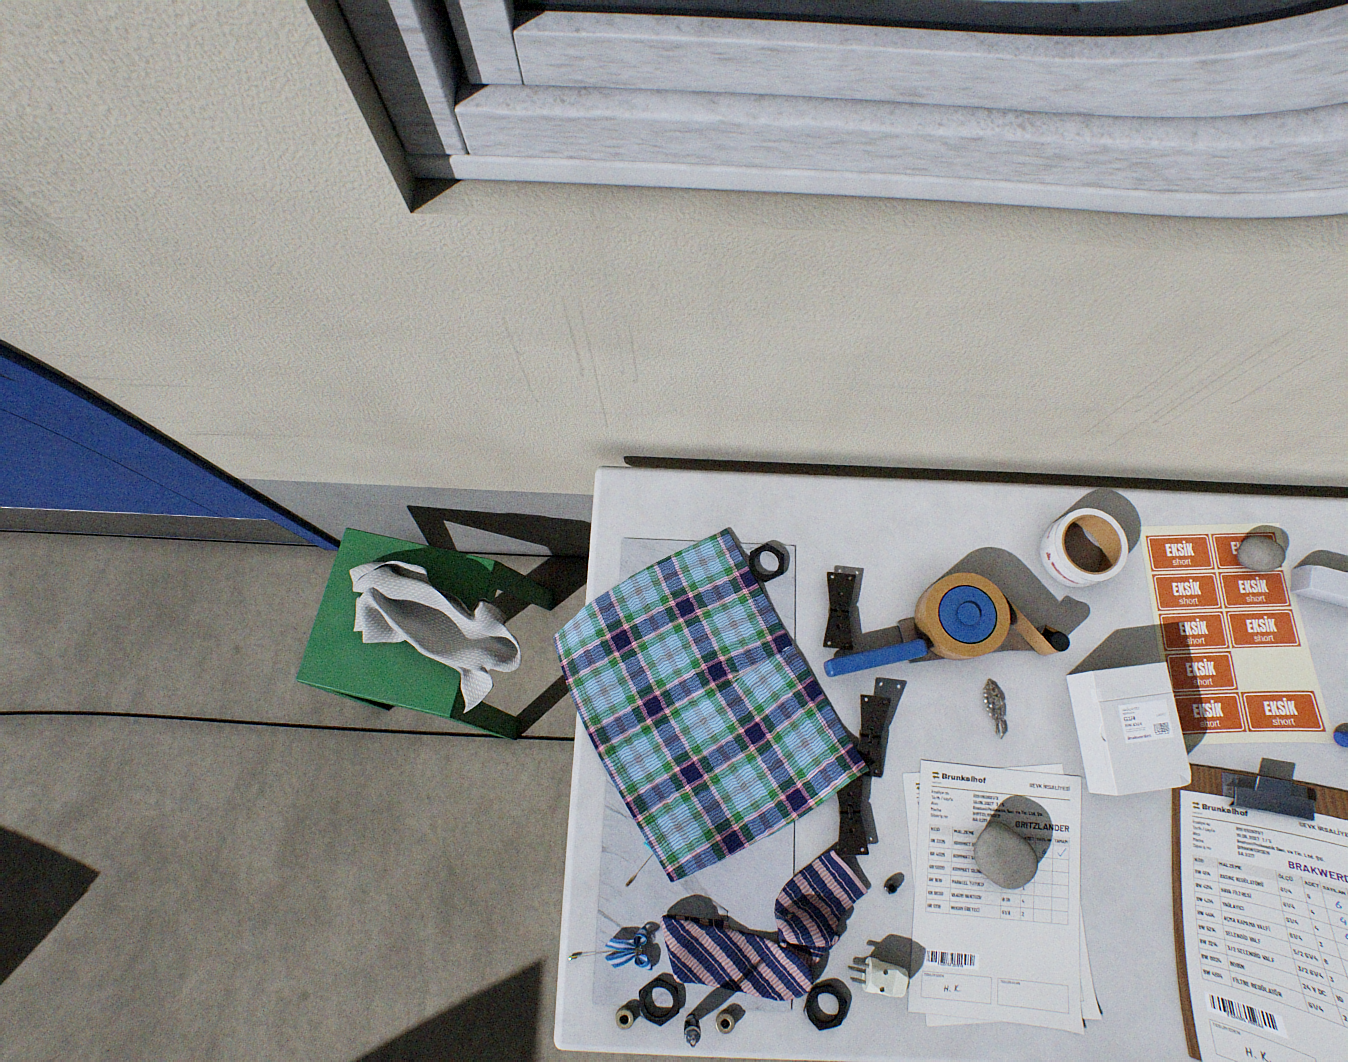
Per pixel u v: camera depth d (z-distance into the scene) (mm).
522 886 1664
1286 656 1065
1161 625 1074
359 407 1035
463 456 1203
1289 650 1067
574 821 1004
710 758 1019
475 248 682
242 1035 1586
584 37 527
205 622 1797
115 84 524
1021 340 793
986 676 1055
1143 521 1112
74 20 488
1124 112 566
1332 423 950
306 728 1741
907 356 836
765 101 573
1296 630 1074
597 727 1028
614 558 1090
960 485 1123
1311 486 1168
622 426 1056
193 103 530
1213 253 639
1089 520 1078
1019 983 958
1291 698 1050
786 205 645
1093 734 996
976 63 532
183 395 1018
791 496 1116
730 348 834
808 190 638
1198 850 997
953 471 1174
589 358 871
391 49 517
